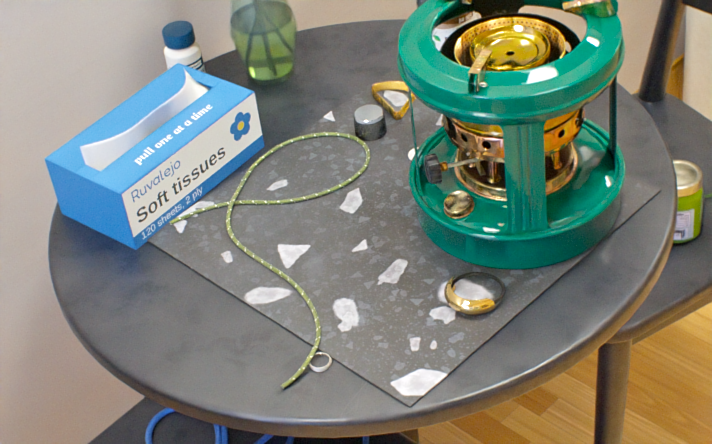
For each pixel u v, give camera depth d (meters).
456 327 1.384
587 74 1.314
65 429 1.944
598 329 1.365
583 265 1.436
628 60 2.657
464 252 1.445
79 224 1.583
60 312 1.851
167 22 1.789
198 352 1.403
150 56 1.790
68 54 1.695
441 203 1.457
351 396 1.333
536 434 2.242
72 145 1.565
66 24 1.675
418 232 1.501
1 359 1.808
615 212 1.465
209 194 1.593
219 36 1.864
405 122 1.656
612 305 1.387
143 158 1.530
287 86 1.747
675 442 2.197
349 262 1.477
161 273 1.502
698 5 2.021
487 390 1.321
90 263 1.528
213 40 1.859
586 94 1.322
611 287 1.406
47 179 1.747
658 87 2.113
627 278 1.414
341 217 1.535
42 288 1.812
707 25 2.587
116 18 1.726
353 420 1.312
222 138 1.589
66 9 1.666
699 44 2.625
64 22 1.672
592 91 1.325
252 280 1.472
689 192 1.826
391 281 1.447
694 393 2.269
